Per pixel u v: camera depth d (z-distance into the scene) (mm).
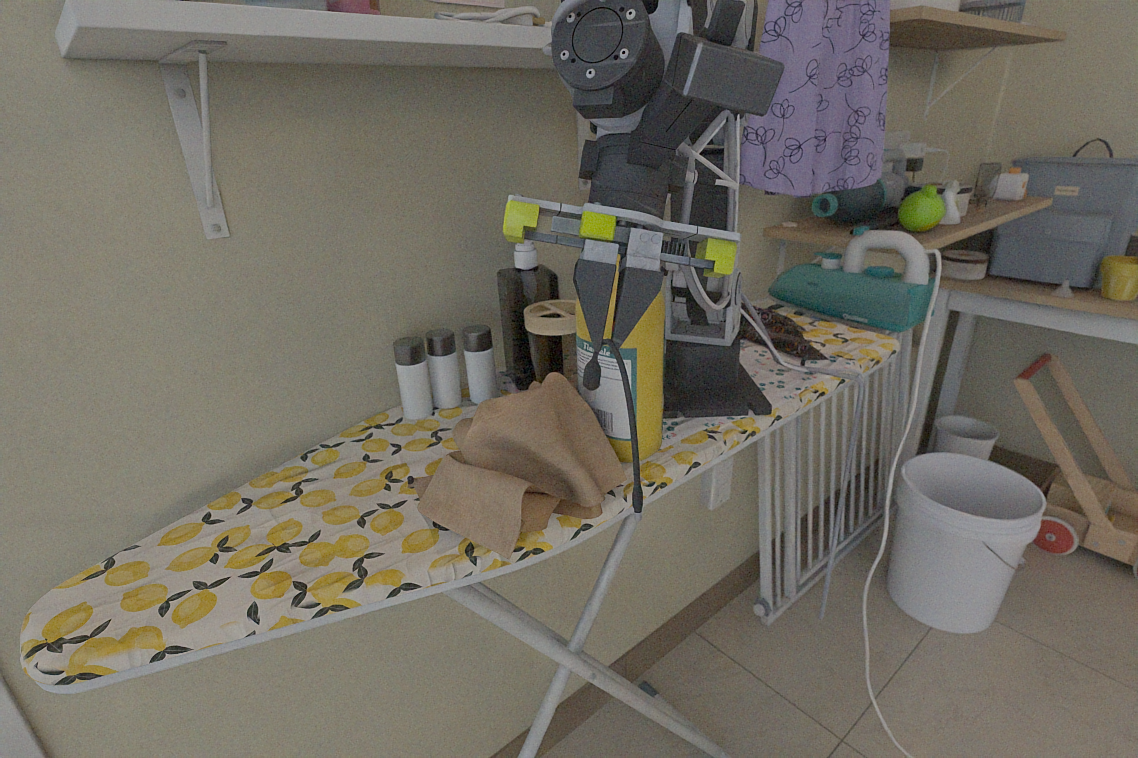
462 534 485
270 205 636
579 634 848
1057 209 1634
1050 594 1619
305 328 696
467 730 1091
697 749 1260
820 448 1595
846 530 1893
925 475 1631
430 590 476
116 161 545
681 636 1507
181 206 586
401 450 638
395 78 680
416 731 1007
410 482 566
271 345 678
